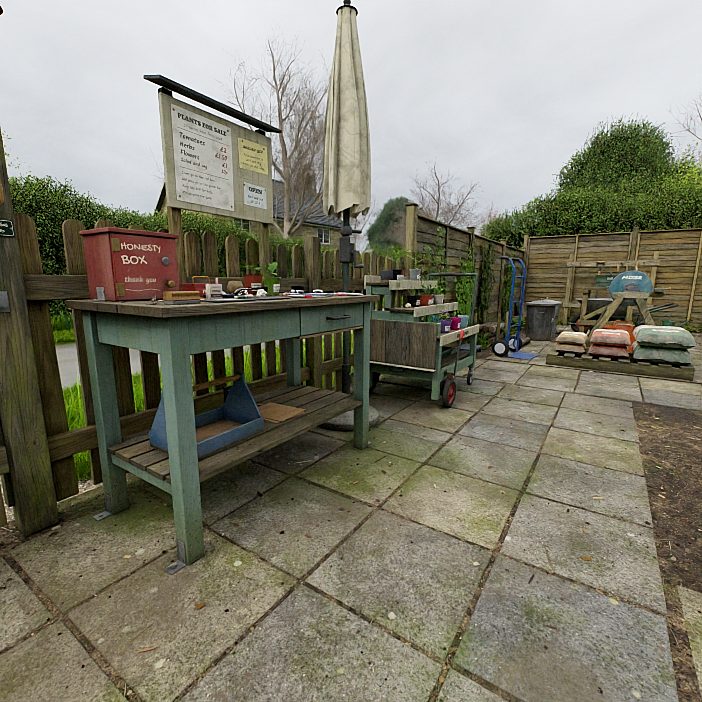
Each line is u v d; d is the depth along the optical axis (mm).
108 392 1384
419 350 2584
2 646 928
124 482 1467
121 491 1461
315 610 1034
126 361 1612
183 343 1093
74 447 1450
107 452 1404
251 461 1885
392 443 2100
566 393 3062
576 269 7841
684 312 7011
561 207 8357
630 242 7274
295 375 2220
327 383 2815
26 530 1321
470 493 1610
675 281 7012
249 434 1496
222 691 828
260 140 1952
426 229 3950
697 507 1524
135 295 1279
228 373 2831
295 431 1558
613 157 17135
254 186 1951
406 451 2002
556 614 1026
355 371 1963
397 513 1471
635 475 1767
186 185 1648
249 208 1941
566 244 7873
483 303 5767
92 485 1654
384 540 1313
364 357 1928
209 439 1335
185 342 1098
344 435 2206
